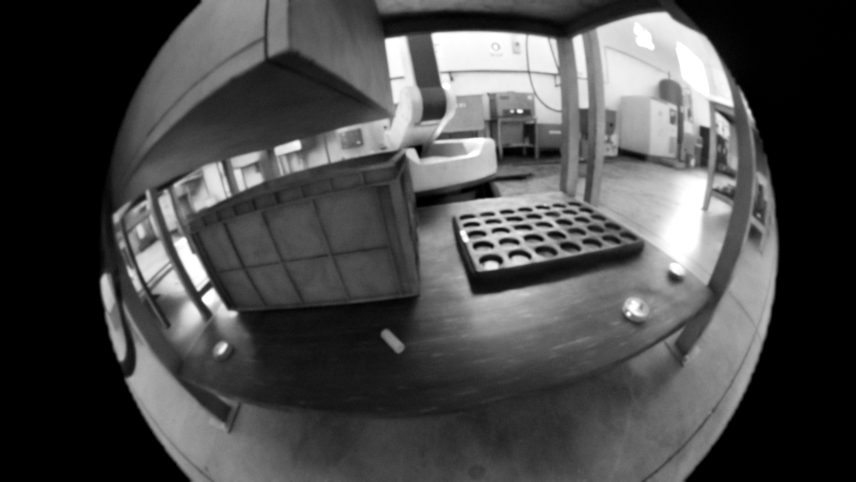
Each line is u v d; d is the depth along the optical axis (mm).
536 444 267
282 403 205
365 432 317
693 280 272
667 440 163
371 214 301
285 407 201
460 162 834
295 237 305
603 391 314
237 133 225
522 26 503
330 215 295
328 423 328
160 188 526
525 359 244
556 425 287
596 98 602
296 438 290
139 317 142
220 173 2692
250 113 169
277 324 334
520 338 273
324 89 185
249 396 205
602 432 247
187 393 212
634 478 139
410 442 301
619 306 281
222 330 315
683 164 2232
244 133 245
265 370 248
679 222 822
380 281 353
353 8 190
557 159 2659
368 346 289
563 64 568
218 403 277
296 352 281
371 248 324
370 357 273
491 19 493
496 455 265
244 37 69
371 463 265
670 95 2224
